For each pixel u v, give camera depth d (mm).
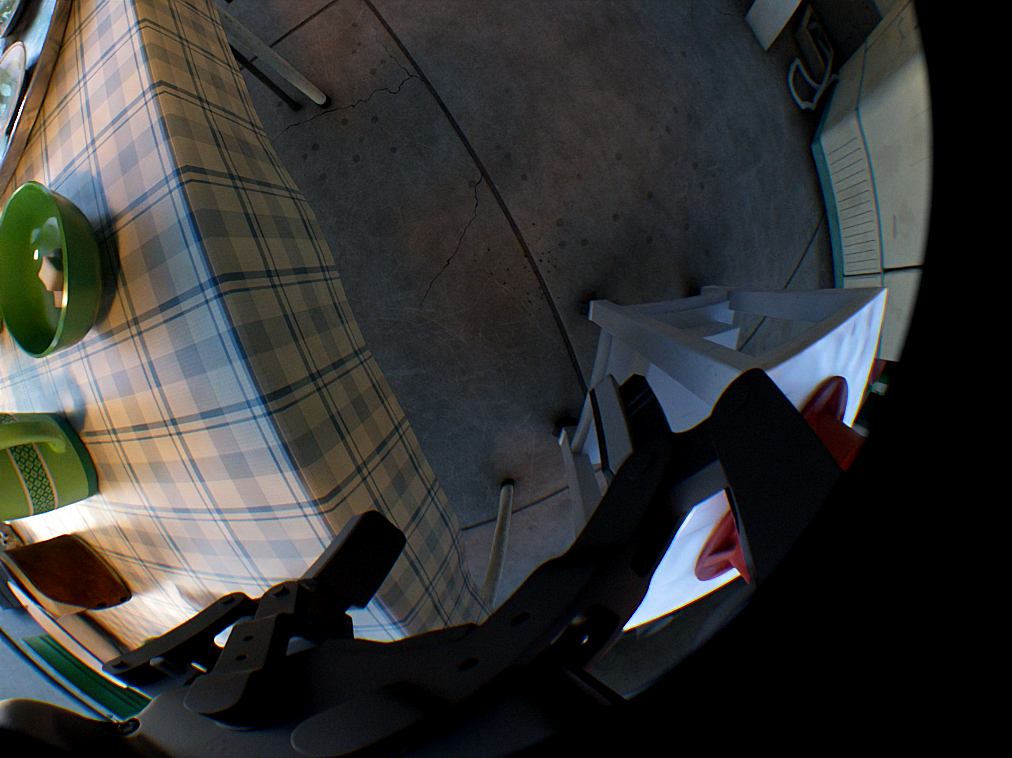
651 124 643
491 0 890
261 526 142
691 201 553
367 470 168
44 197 220
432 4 964
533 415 630
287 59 1129
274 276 219
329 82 1052
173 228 205
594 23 749
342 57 1051
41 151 292
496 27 873
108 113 254
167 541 160
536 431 612
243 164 263
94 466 200
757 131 438
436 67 926
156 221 212
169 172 215
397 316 840
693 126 575
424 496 183
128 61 257
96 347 216
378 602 98
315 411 174
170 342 191
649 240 600
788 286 260
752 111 454
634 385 52
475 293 774
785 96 356
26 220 231
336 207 967
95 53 282
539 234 737
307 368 192
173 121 227
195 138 235
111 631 144
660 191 606
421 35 961
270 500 145
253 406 162
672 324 387
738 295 288
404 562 127
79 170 257
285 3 1181
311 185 1010
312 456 151
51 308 225
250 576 132
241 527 146
